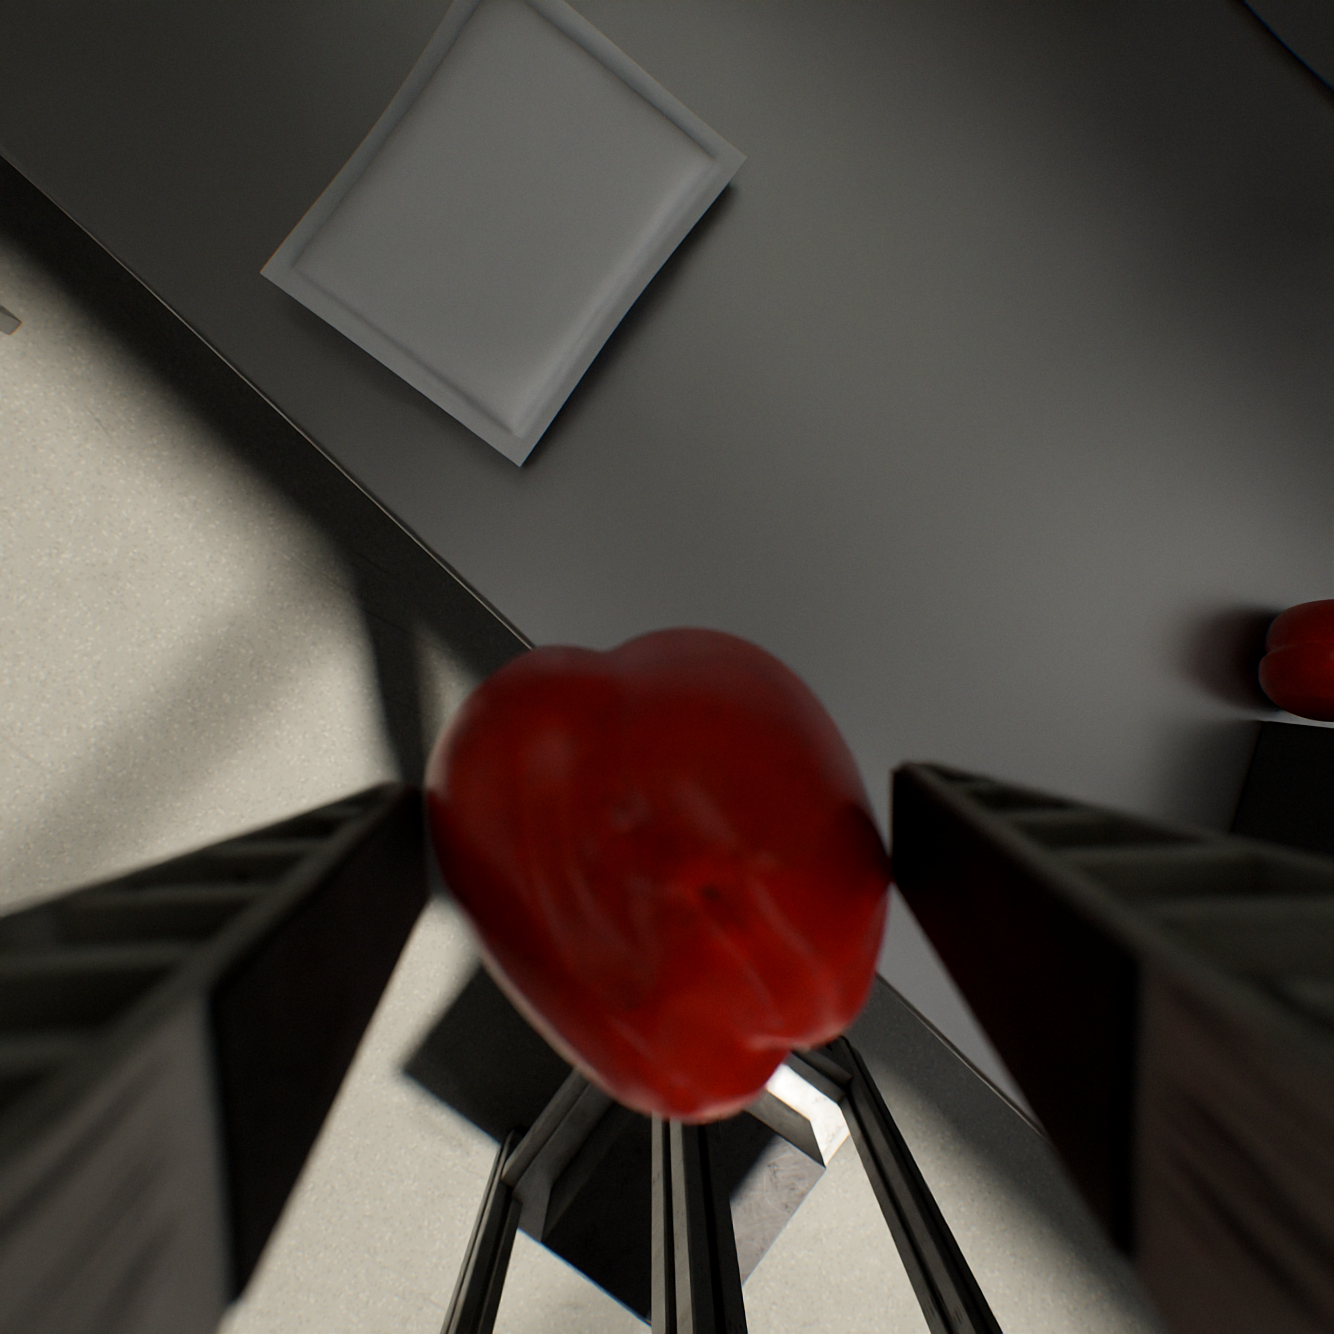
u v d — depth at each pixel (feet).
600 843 0.269
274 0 1.237
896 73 1.248
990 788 0.303
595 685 0.319
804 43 1.246
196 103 1.239
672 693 0.301
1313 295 1.261
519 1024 4.109
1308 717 1.206
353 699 4.071
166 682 4.060
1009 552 1.263
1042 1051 0.219
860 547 1.261
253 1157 0.189
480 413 1.201
